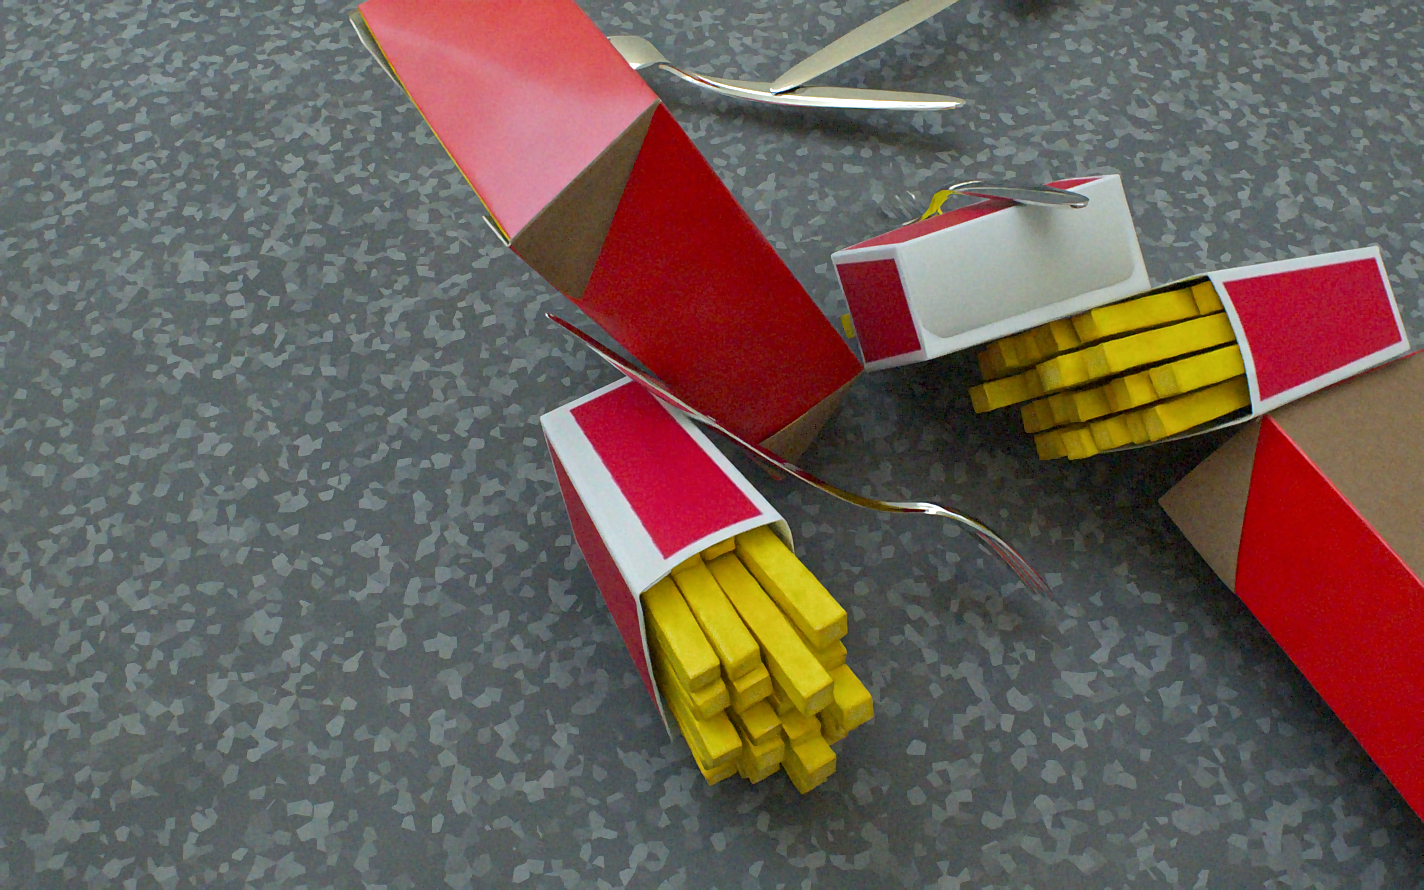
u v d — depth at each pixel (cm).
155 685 39.9
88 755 38.5
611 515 32.9
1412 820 37.8
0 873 36.4
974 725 39.4
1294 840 37.4
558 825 37.5
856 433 45.7
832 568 42.5
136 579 42.0
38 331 48.0
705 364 35.8
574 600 41.7
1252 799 38.2
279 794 38.0
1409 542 34.2
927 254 35.5
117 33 58.0
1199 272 50.3
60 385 46.5
